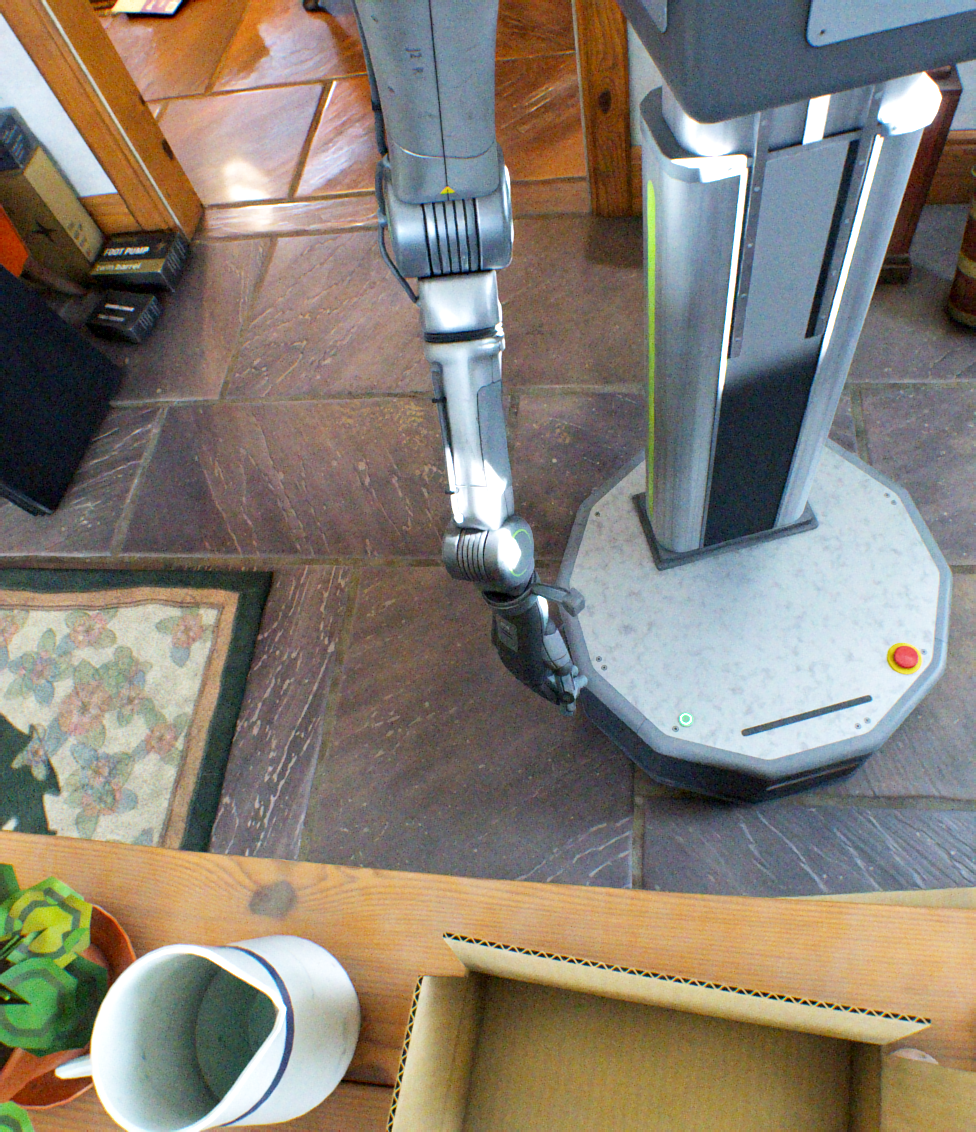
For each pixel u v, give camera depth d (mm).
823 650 1123
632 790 1331
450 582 1558
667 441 972
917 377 1612
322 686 1498
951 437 1537
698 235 686
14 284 1669
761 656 1133
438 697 1455
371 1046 542
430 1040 423
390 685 1480
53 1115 549
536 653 906
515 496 1622
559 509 1594
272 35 2616
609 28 1540
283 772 1432
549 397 1725
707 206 659
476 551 795
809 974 523
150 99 2549
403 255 639
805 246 719
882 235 729
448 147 535
